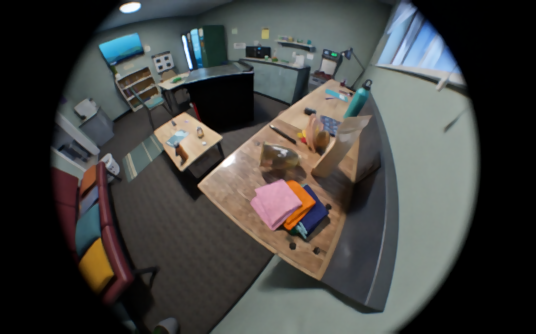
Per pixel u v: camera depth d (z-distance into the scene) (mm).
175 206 1107
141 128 1902
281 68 1965
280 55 2215
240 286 738
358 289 94
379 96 495
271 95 2568
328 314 118
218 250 916
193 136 1184
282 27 1693
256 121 2097
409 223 111
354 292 96
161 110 2341
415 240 85
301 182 328
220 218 1104
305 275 298
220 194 291
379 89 525
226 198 286
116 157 1387
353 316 82
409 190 142
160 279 630
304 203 259
